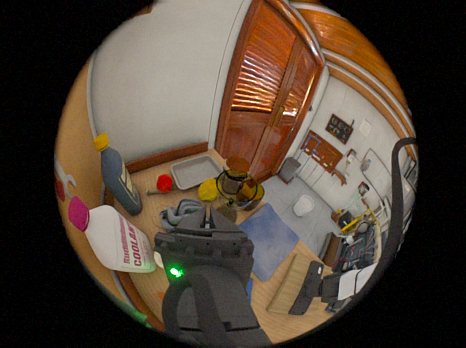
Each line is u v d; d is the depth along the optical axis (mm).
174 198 322
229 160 347
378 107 443
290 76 699
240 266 66
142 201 271
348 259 478
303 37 370
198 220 96
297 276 183
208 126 520
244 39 269
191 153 488
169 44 163
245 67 483
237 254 71
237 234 82
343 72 562
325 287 81
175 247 61
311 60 665
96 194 122
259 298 144
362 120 837
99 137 100
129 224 136
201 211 123
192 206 298
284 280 184
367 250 293
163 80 253
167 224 221
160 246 54
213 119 512
